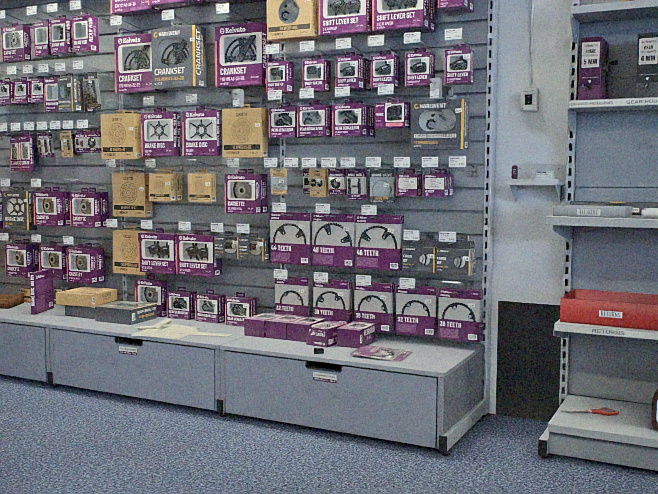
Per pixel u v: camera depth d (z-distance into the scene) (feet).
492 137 10.635
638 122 9.868
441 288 10.608
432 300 10.755
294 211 12.111
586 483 8.626
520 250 10.784
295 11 11.103
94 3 13.618
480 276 10.837
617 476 8.830
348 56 10.779
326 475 8.828
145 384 11.455
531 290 10.758
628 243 10.034
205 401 10.976
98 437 10.073
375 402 9.763
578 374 10.450
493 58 10.522
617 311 9.146
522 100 10.501
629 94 9.891
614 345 10.210
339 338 10.716
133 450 9.604
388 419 9.699
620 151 9.992
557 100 10.403
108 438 10.036
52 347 12.281
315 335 10.740
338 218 11.276
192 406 11.088
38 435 10.141
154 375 11.363
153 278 12.995
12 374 12.731
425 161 10.258
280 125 11.589
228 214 12.678
